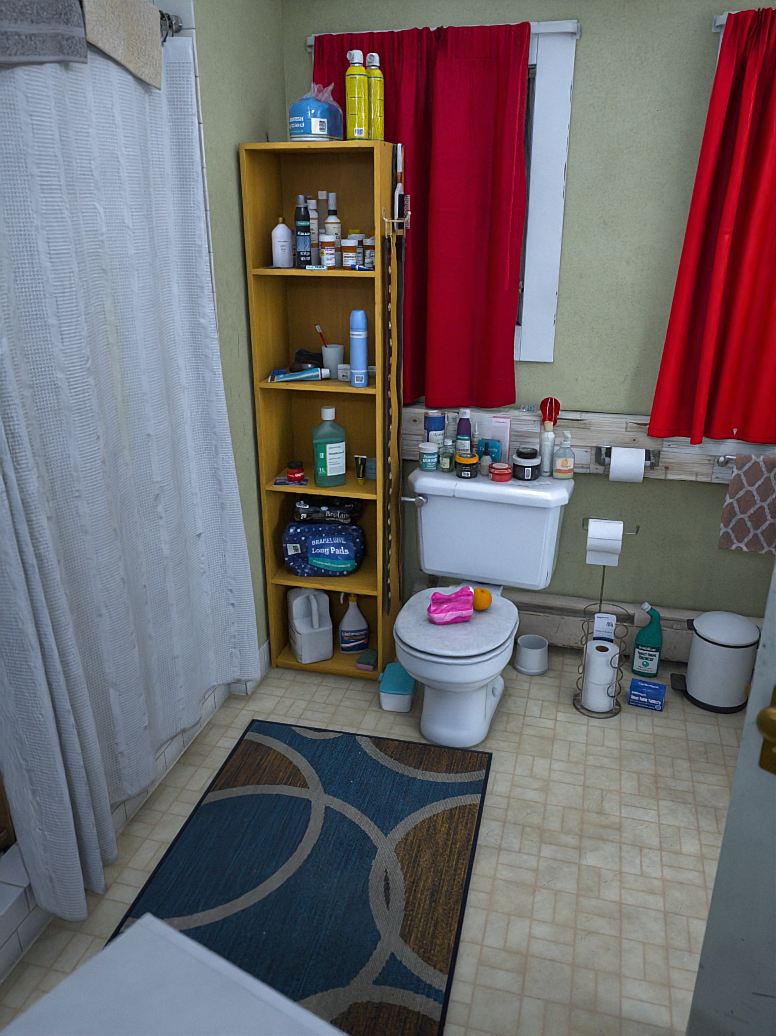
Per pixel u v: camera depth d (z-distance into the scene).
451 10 2.434
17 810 1.736
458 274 2.599
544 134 2.470
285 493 2.872
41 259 1.661
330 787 2.328
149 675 2.249
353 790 2.316
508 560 2.633
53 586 1.680
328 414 2.588
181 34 2.071
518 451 2.581
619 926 1.894
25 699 1.620
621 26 2.338
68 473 1.817
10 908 1.773
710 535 2.796
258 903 1.944
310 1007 1.694
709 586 2.861
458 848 2.108
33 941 1.857
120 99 1.853
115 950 0.949
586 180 2.504
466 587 2.390
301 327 2.742
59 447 1.787
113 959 0.936
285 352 2.751
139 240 1.974
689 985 1.751
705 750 2.498
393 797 2.288
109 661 2.008
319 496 2.953
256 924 1.888
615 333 2.641
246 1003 0.889
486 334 2.672
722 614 2.689
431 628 2.358
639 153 2.441
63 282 1.714
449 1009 1.700
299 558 2.813
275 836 2.149
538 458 2.581
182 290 2.235
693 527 2.801
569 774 2.395
